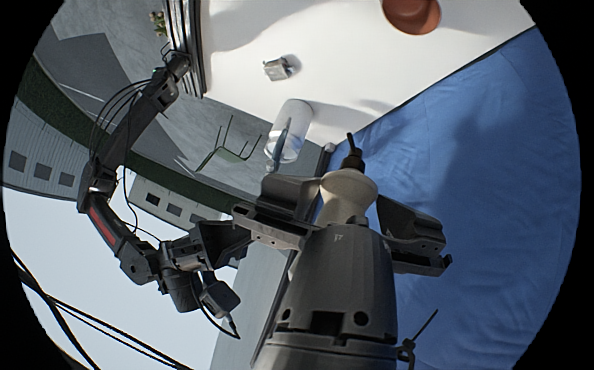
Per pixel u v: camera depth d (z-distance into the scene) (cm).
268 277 103.6
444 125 21.4
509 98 9.0
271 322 46.7
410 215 10.7
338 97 40.3
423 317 13.5
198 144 369.9
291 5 20.5
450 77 20.5
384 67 27.2
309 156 123.7
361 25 20.7
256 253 167.5
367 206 17.1
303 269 7.5
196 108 212.1
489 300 6.9
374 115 41.4
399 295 19.2
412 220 10.2
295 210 12.2
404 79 27.5
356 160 19.3
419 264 9.7
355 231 8.4
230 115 209.3
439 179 20.5
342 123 49.7
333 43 26.4
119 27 67.2
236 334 18.0
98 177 21.7
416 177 25.6
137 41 93.2
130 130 26.4
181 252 14.9
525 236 5.6
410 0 12.2
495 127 12.0
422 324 13.0
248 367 64.8
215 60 37.5
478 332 5.6
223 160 435.0
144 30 81.5
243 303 138.3
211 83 47.6
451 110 20.2
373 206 33.4
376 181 35.3
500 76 9.8
